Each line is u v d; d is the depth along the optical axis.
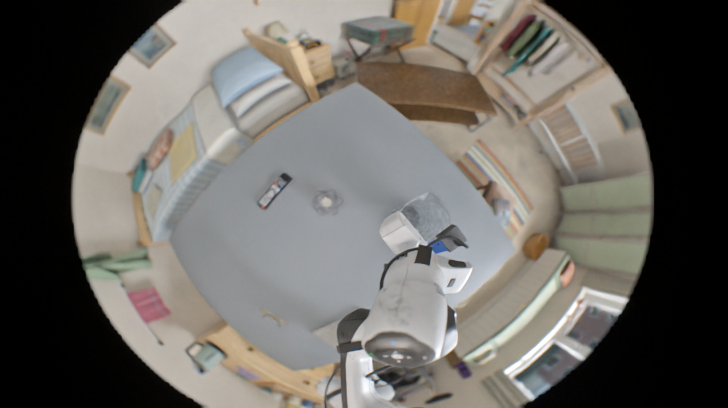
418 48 1.617
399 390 0.792
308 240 0.613
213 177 0.868
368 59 1.560
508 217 1.002
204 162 0.716
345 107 0.674
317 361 0.532
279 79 0.719
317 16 0.710
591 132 0.600
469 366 0.755
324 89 1.466
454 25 1.849
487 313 1.116
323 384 0.212
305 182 0.636
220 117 0.702
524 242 1.327
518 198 1.376
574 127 0.813
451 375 0.747
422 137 0.659
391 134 0.659
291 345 0.546
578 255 0.781
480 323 1.052
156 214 0.668
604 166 0.593
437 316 0.113
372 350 0.098
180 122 0.746
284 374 0.474
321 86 1.457
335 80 1.509
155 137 0.708
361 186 0.635
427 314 0.113
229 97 0.590
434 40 1.672
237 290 0.580
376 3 0.704
